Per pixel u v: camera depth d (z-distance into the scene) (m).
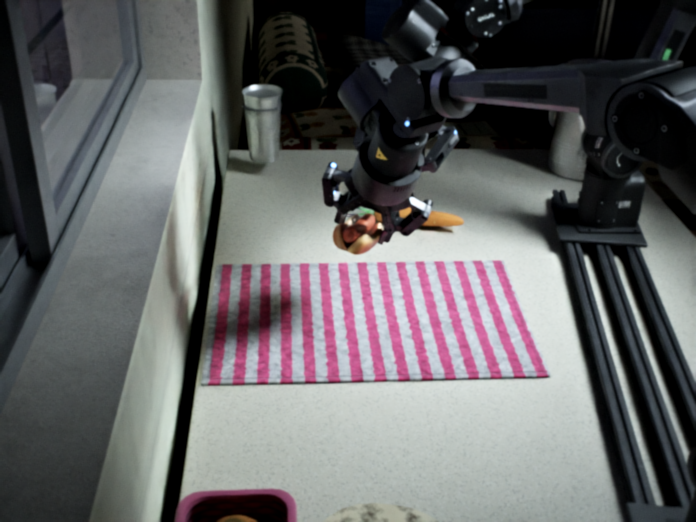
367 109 0.901
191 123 1.160
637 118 0.626
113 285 0.793
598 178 1.247
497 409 0.958
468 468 0.876
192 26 1.280
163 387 0.871
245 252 1.257
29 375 0.673
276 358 1.025
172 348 0.941
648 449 0.907
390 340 1.063
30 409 0.638
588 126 0.664
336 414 0.944
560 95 0.700
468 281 1.191
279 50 2.538
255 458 0.881
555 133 1.510
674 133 0.605
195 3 1.263
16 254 0.779
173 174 1.012
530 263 1.248
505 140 1.932
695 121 0.597
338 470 0.869
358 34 3.191
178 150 1.076
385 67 0.896
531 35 4.295
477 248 1.283
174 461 0.946
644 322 1.119
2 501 0.558
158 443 0.834
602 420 0.946
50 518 0.547
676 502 0.831
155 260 0.834
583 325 1.102
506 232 1.331
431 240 1.302
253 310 1.115
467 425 0.933
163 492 0.863
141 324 0.746
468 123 2.350
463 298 1.152
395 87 0.848
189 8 1.266
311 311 1.116
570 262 1.222
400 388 0.987
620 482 0.864
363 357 1.031
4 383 0.641
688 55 3.360
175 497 0.951
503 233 1.328
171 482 0.921
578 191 1.469
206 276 1.340
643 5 5.913
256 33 3.829
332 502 0.831
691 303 1.162
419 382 0.997
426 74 0.819
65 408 0.640
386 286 1.175
